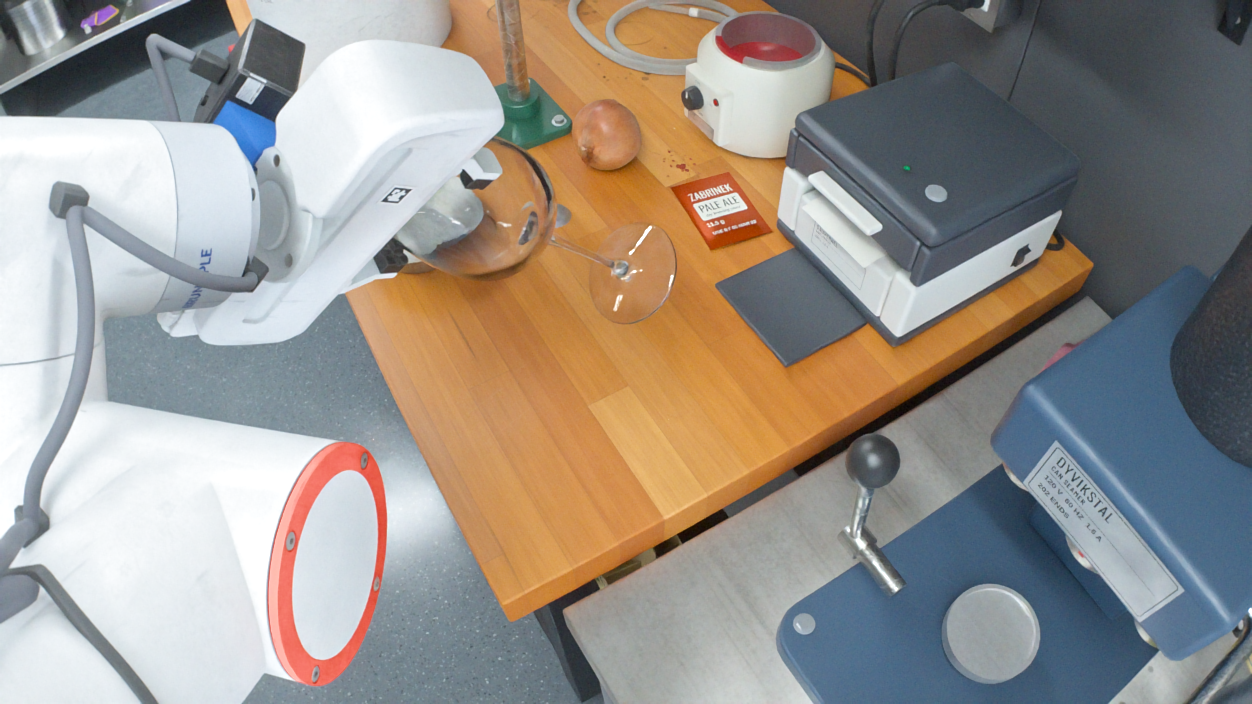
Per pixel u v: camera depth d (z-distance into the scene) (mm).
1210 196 614
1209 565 277
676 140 881
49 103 2633
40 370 225
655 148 873
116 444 223
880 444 464
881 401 688
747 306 725
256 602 202
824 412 669
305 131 309
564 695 1382
